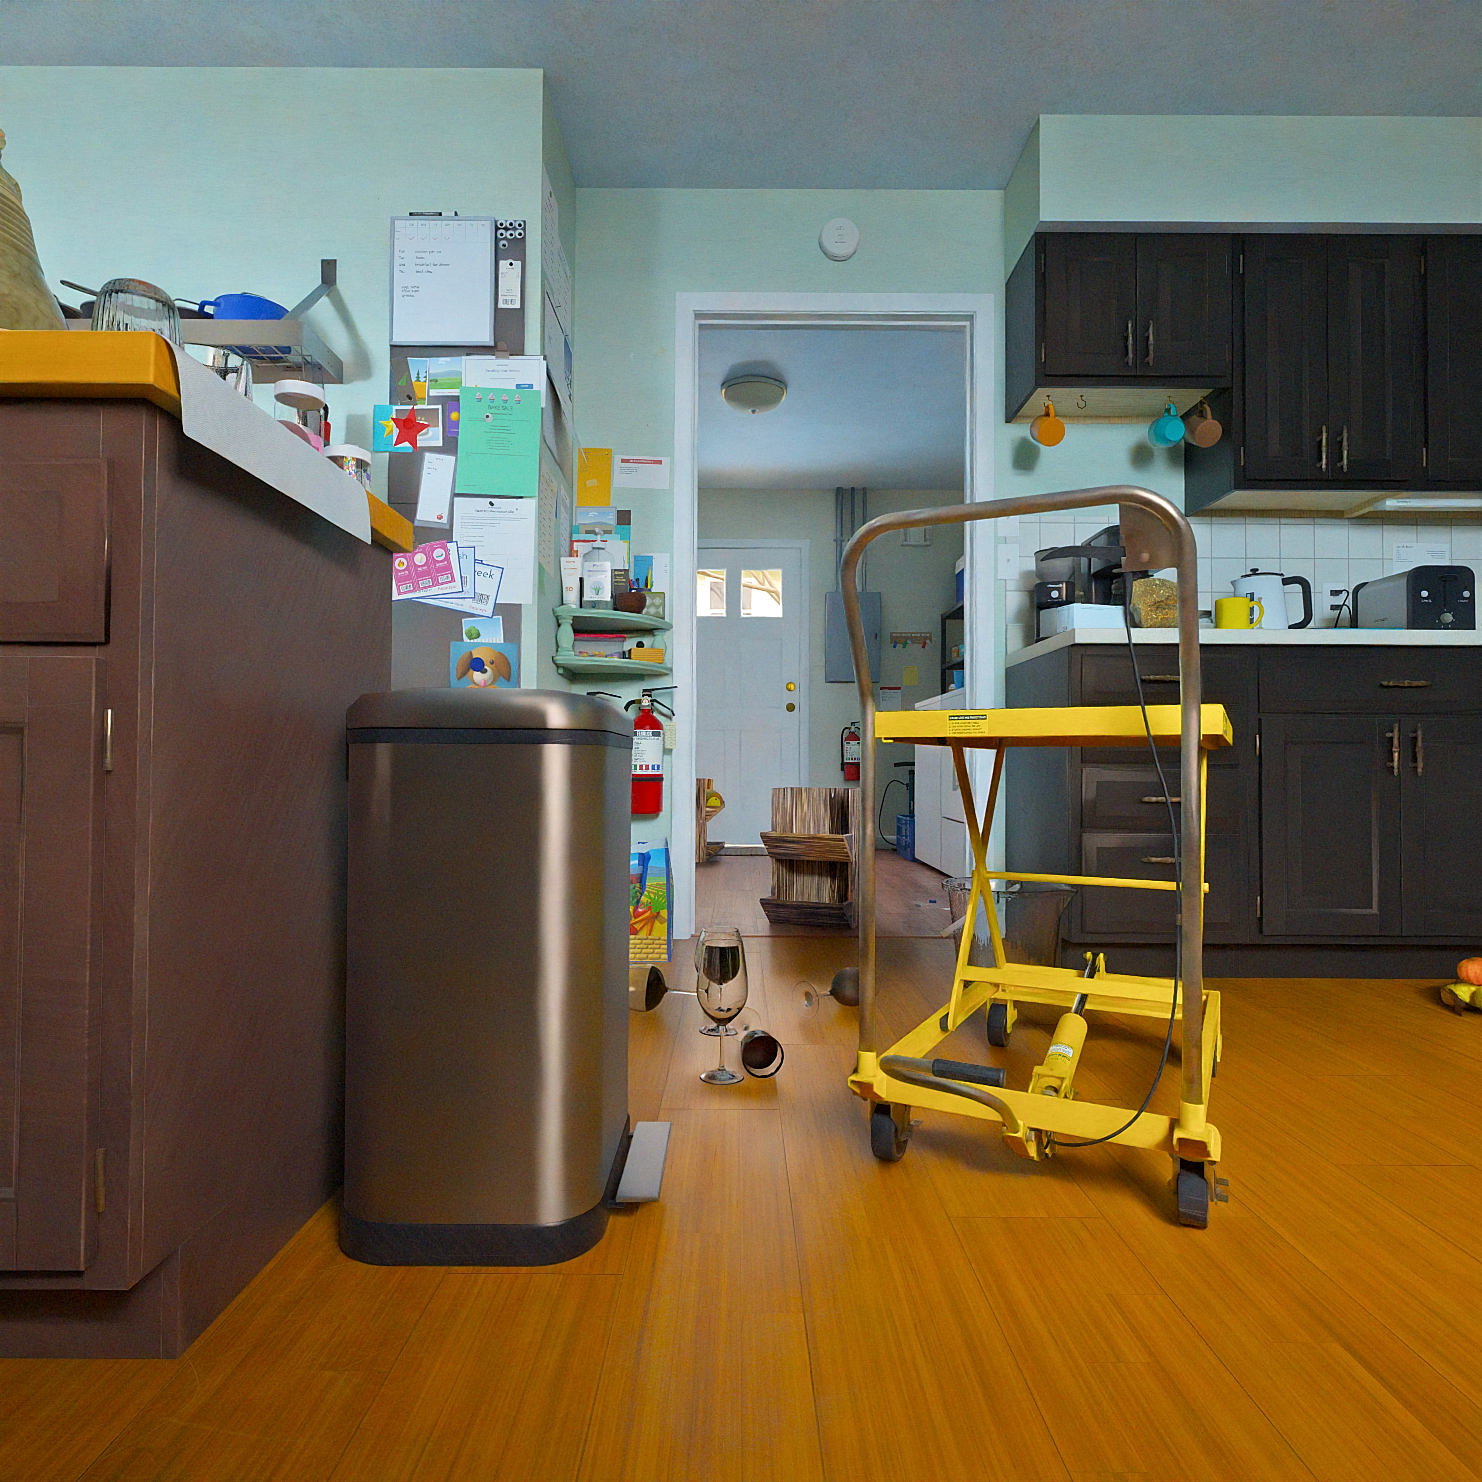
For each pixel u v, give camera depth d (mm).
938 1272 1042
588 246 3089
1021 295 2905
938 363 4424
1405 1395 842
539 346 2547
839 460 5838
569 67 2558
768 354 4338
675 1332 929
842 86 2624
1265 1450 773
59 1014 794
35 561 802
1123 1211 1187
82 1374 860
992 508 1093
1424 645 2439
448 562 2515
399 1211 1047
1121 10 2355
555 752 1060
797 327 3159
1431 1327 945
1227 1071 1738
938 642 6418
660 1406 822
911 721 1329
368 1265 1049
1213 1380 861
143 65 2560
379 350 2547
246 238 2554
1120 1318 957
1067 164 2728
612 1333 927
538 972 1052
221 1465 750
